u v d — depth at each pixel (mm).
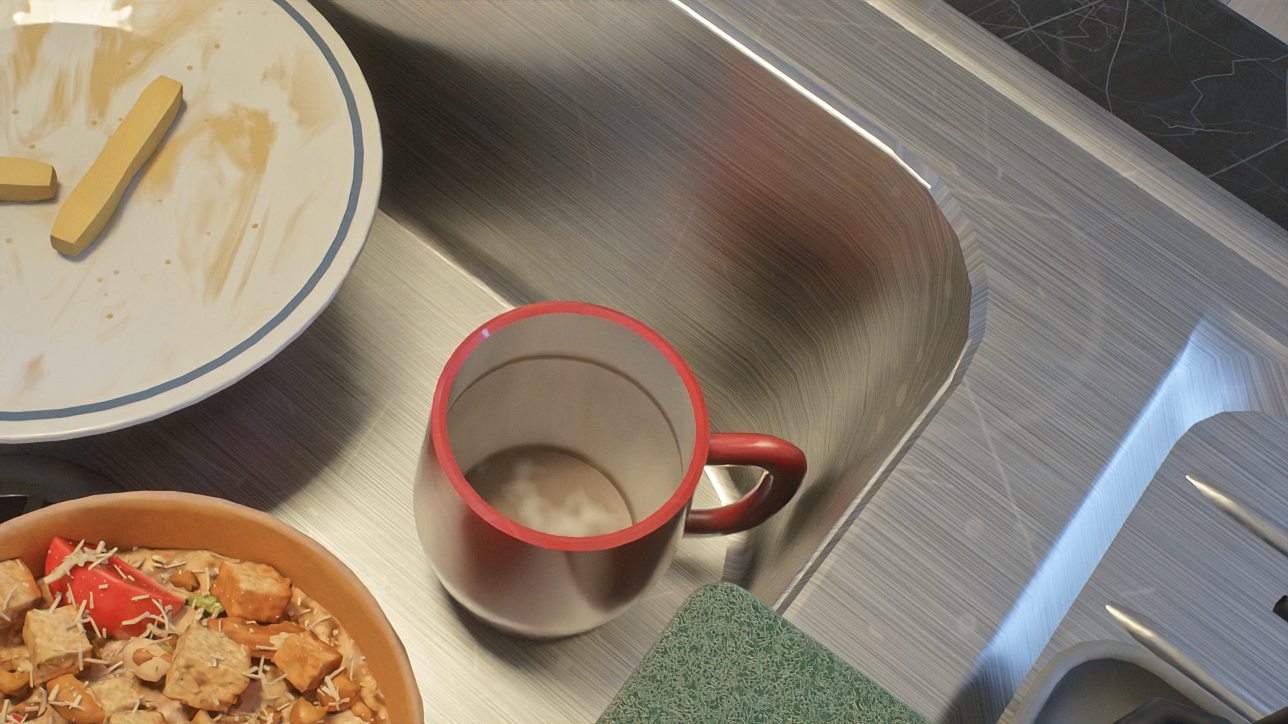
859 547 306
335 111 454
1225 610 321
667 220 437
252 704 381
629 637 464
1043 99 377
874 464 343
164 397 394
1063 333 343
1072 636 312
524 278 508
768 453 412
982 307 344
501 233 498
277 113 457
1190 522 331
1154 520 330
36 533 379
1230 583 325
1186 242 363
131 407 391
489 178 481
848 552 305
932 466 319
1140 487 332
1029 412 330
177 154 448
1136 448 332
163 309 418
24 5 464
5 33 460
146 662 373
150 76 462
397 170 514
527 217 482
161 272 426
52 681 365
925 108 370
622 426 465
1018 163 367
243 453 472
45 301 415
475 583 409
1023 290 347
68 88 454
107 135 448
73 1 468
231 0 472
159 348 406
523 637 447
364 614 383
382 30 465
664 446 447
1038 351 339
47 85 453
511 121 453
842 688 256
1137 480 332
